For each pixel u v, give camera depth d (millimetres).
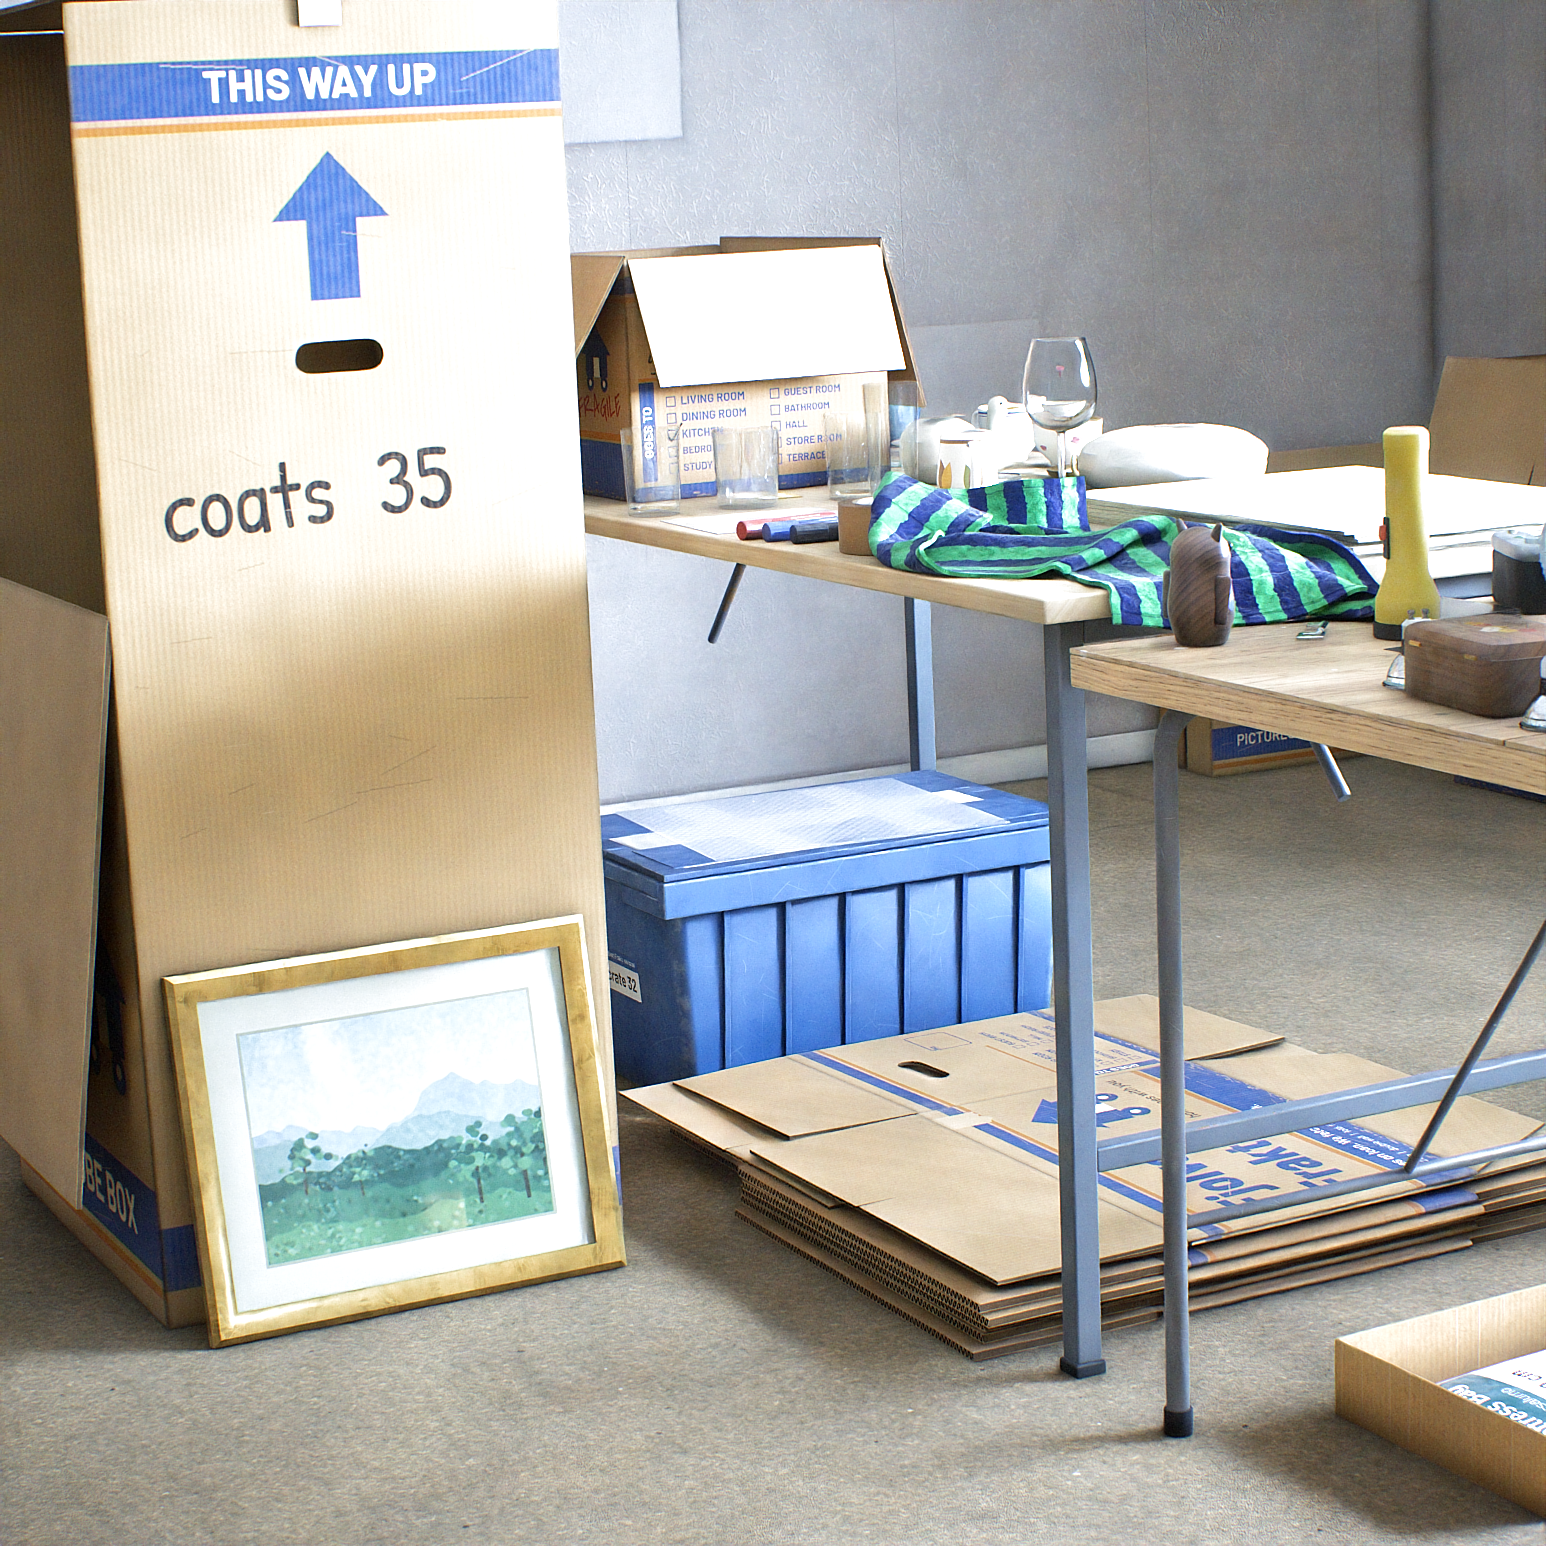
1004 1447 2989
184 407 3251
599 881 3535
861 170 5811
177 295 3230
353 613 3363
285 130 3255
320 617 3348
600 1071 3518
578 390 4041
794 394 4008
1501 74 6143
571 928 3506
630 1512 2881
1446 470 5695
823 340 3963
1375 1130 3619
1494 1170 3478
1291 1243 3342
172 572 3271
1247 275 6213
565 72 5531
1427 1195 3446
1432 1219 3415
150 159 3199
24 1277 3572
